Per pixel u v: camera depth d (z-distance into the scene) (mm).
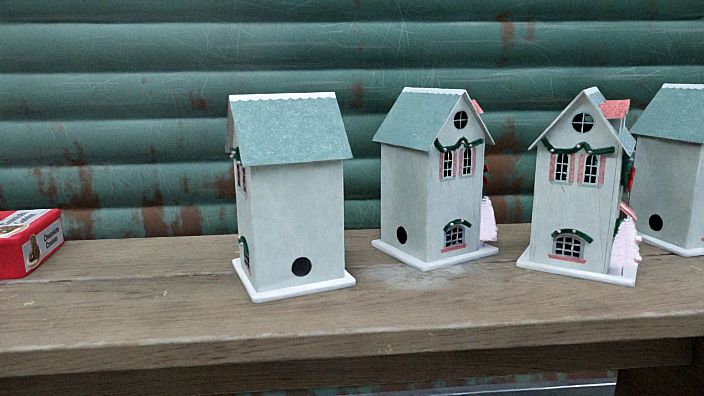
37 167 843
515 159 906
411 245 613
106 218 867
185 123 842
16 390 587
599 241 550
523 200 926
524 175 913
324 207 527
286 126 510
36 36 790
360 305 502
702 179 607
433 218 583
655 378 731
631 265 536
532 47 860
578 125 624
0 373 436
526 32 853
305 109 526
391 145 622
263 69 840
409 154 592
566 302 503
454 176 586
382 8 825
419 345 464
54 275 586
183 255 645
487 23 847
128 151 844
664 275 565
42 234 628
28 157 833
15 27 785
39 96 810
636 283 545
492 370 636
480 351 628
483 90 869
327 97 541
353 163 882
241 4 805
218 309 497
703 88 629
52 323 474
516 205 926
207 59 821
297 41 824
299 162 498
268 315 484
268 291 523
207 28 809
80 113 827
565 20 863
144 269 601
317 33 825
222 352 449
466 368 632
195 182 864
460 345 468
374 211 905
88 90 814
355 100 856
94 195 856
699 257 616
